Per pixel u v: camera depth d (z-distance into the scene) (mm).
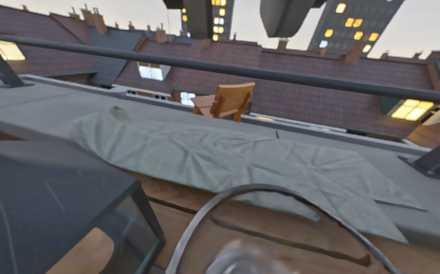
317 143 380
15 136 405
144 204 106
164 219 205
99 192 74
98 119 276
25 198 56
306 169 274
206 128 387
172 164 249
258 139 364
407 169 315
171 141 307
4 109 359
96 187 74
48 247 55
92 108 422
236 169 254
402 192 248
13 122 314
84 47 350
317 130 2039
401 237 178
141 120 382
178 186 257
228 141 339
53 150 88
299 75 271
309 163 294
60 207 62
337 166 295
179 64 313
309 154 326
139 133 315
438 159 299
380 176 281
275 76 279
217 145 317
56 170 65
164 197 235
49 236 57
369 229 184
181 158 264
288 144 357
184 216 211
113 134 276
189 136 339
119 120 331
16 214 53
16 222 52
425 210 220
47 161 70
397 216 207
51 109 388
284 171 263
